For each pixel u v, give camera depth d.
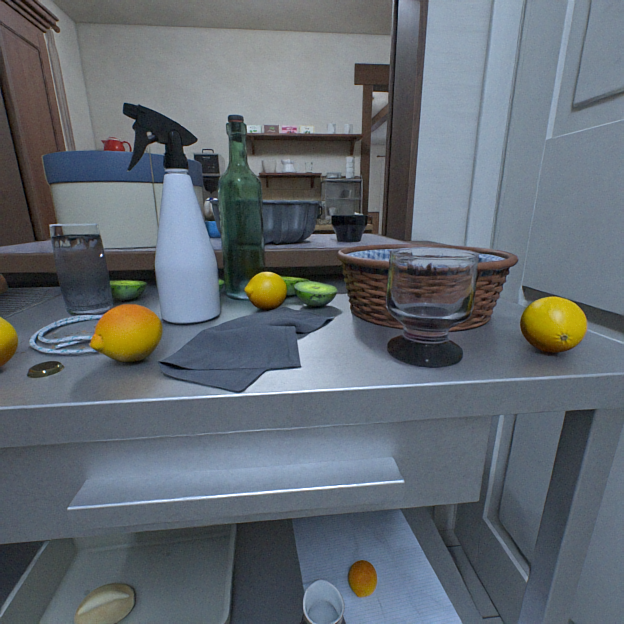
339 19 2.927
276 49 3.142
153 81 3.118
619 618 0.591
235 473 0.341
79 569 0.805
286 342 0.388
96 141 3.205
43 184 1.607
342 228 0.831
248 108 3.251
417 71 0.781
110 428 0.308
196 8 2.752
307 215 0.799
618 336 0.582
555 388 0.343
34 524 0.342
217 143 3.307
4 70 0.859
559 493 0.452
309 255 0.734
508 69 0.794
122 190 0.704
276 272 0.888
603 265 0.592
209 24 2.990
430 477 0.374
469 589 0.987
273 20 2.934
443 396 0.333
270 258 0.728
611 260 0.577
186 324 0.505
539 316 0.378
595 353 0.393
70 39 2.871
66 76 2.796
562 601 0.480
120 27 2.985
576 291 0.647
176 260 0.475
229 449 0.340
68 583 0.775
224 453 0.341
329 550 0.850
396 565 0.813
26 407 0.296
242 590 0.763
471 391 0.335
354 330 0.474
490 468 0.934
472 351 0.401
